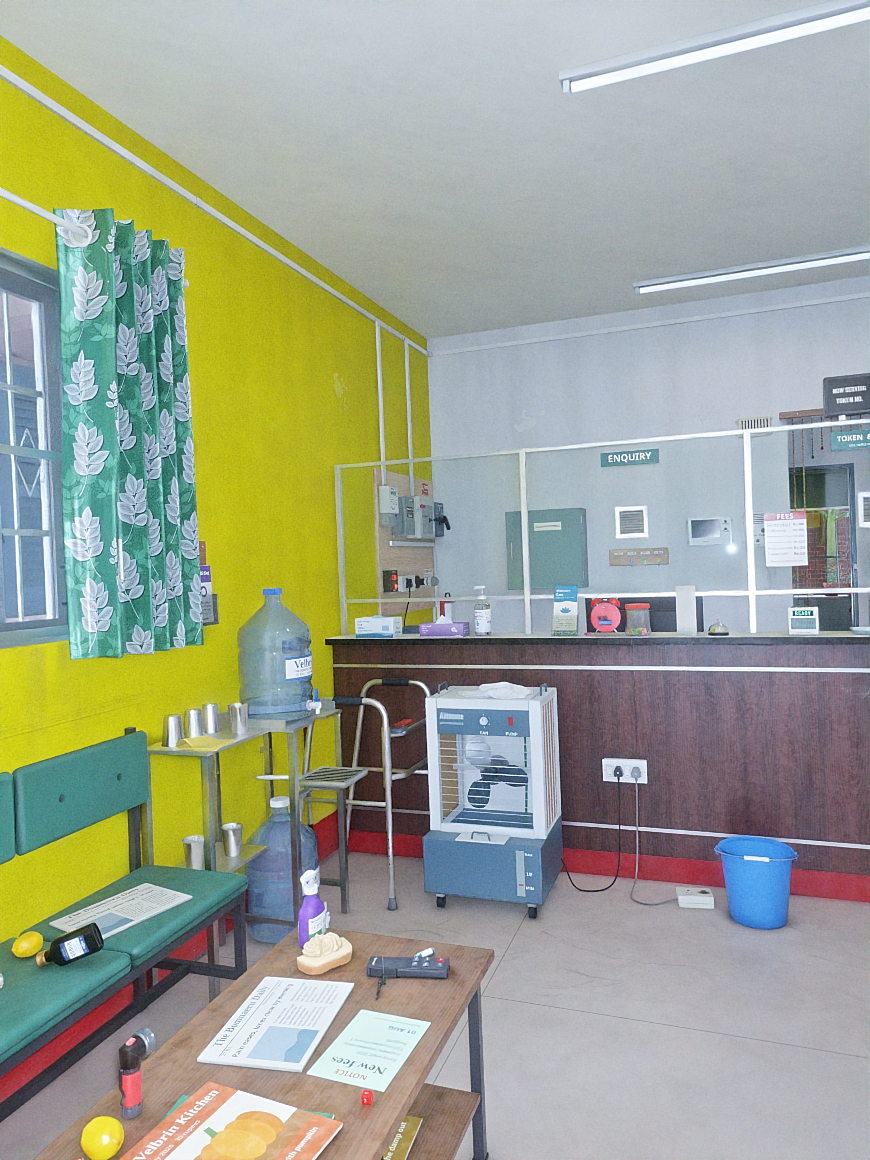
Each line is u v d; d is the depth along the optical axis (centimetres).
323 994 167.8
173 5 210.5
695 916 300.4
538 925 297.3
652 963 267.3
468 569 518.8
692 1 216.6
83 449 228.1
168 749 255.1
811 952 271.5
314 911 189.7
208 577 290.5
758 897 287.6
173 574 250.2
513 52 234.2
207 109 257.0
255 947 289.1
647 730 334.0
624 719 337.0
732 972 260.2
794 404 452.5
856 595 706.1
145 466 243.9
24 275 225.5
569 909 309.8
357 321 425.7
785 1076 209.0
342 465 389.0
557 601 348.3
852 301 441.9
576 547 474.5
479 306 462.1
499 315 480.5
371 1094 134.8
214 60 232.9
